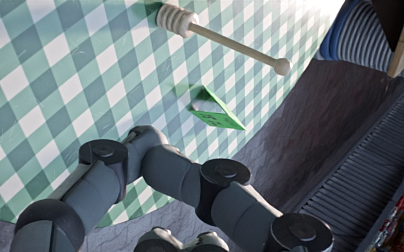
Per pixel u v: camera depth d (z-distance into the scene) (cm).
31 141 32.9
